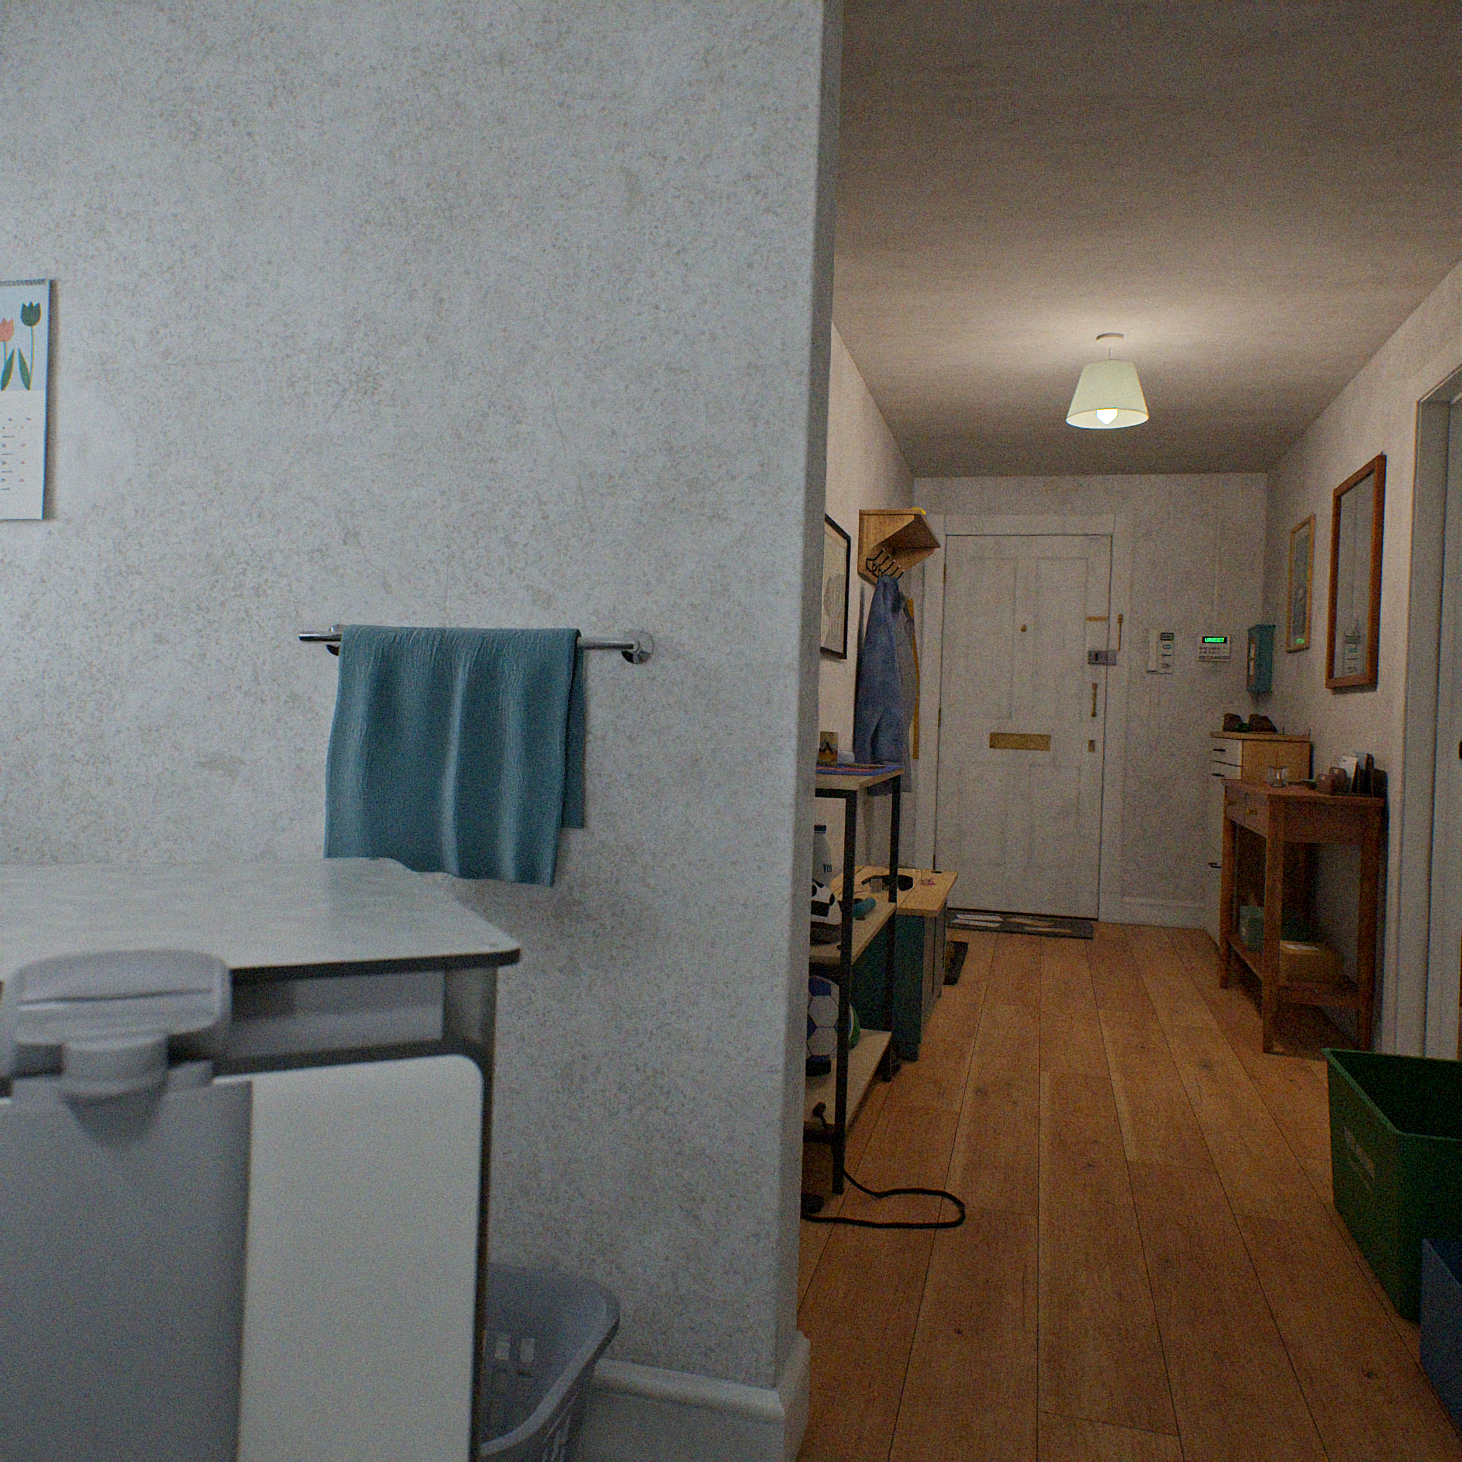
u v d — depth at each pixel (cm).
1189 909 617.5
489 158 171.0
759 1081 161.2
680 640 164.0
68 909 81.6
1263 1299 220.2
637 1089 165.4
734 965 162.1
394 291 174.6
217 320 181.7
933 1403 182.9
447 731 163.6
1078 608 633.4
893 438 561.4
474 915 84.3
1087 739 631.6
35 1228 53.3
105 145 186.6
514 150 170.1
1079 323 391.9
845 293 371.2
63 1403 53.9
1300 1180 278.6
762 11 161.4
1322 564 480.8
